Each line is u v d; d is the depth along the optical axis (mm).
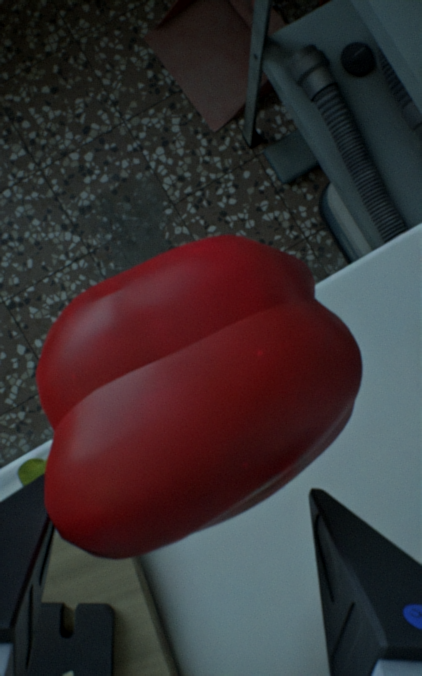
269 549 350
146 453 129
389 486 353
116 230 1246
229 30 1264
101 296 143
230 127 1258
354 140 855
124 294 141
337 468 353
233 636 348
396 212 859
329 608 148
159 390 133
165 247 1244
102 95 1259
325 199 1121
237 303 140
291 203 1252
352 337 152
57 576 335
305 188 1254
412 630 121
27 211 1246
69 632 333
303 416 138
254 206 1251
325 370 140
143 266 149
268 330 139
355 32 900
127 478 129
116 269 1242
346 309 358
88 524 132
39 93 1258
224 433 131
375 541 152
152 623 335
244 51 1262
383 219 853
